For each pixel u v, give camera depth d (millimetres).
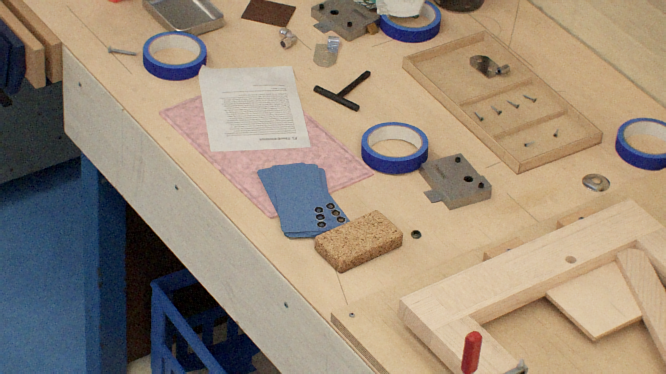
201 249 2737
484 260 2536
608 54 2973
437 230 2633
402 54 2956
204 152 2725
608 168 2768
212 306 3461
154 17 2978
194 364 3412
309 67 2912
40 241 3905
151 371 3400
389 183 2706
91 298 3247
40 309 3748
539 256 2496
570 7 3015
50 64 2942
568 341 2452
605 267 2523
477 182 2693
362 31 2983
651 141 2826
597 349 2444
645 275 2496
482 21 3042
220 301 2741
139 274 3290
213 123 2778
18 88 2993
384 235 2578
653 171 2770
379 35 2992
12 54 2936
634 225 2559
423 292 2426
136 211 2894
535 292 2465
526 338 2451
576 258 2498
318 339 2515
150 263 3291
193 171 2697
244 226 2612
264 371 3386
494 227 2647
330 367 2513
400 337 2436
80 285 3810
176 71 2850
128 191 2894
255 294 2634
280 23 2992
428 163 2720
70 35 2935
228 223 2632
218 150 2730
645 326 2484
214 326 3499
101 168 2955
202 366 3410
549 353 2432
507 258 2488
